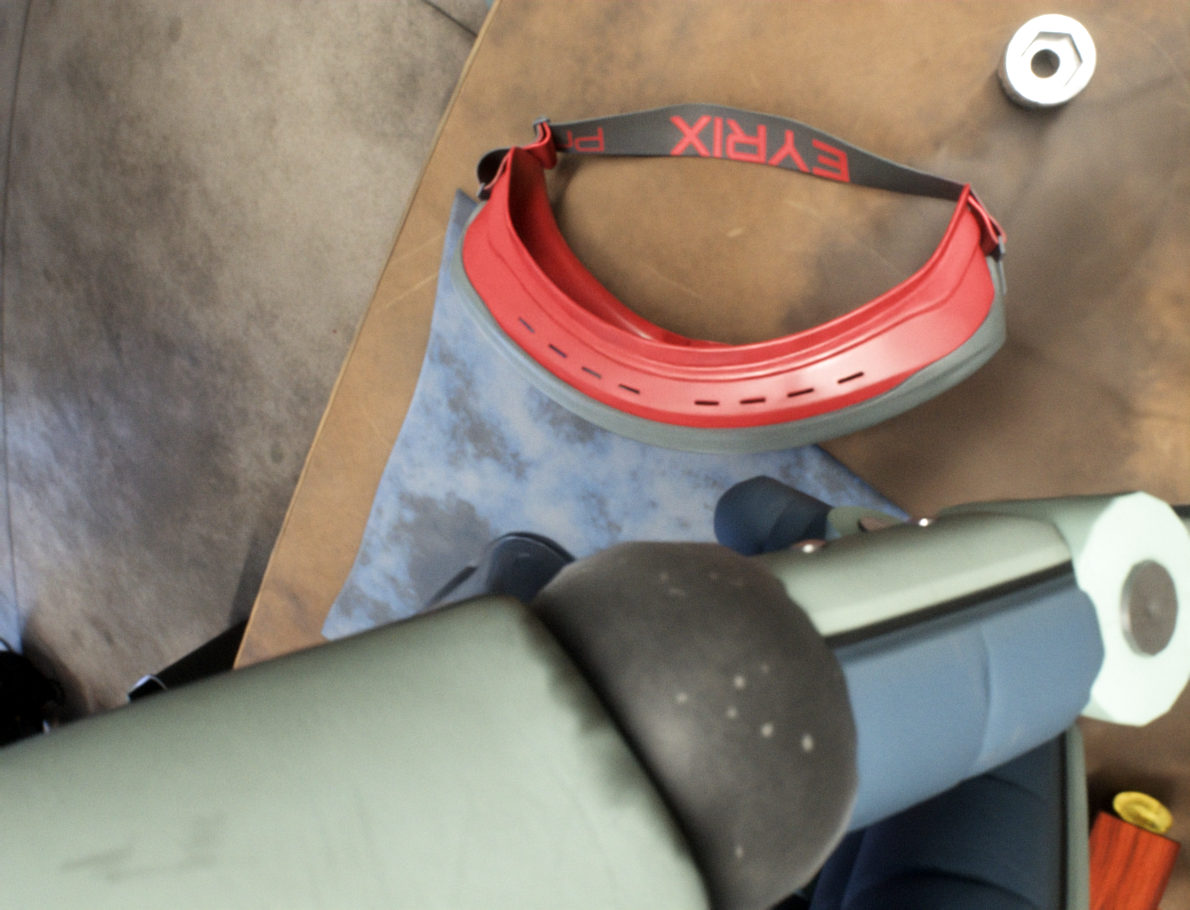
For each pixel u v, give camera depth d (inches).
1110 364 7.80
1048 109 7.05
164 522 88.01
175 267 67.04
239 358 68.21
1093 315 7.68
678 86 8.62
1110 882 8.24
